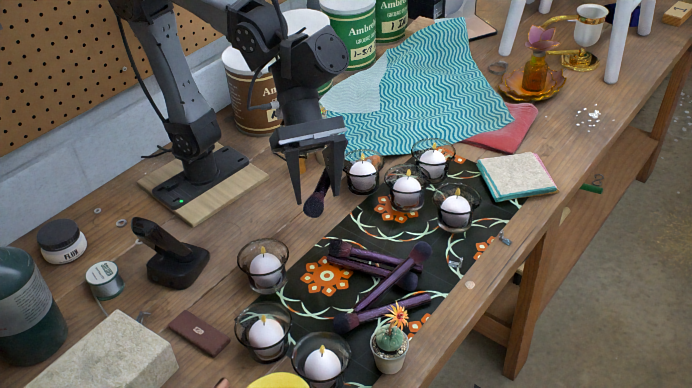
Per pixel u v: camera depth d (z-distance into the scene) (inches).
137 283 42.65
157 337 36.24
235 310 40.61
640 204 97.39
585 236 81.65
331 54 34.29
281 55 34.21
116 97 48.64
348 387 36.16
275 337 36.80
